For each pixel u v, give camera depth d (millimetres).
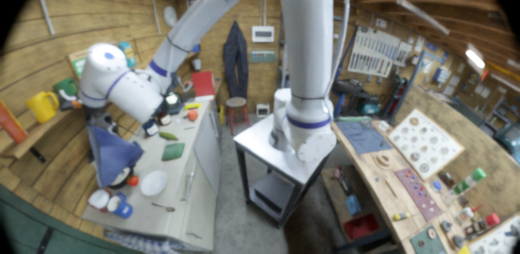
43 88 242
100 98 259
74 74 320
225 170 1752
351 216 1046
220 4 283
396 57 2050
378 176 669
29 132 166
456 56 1865
